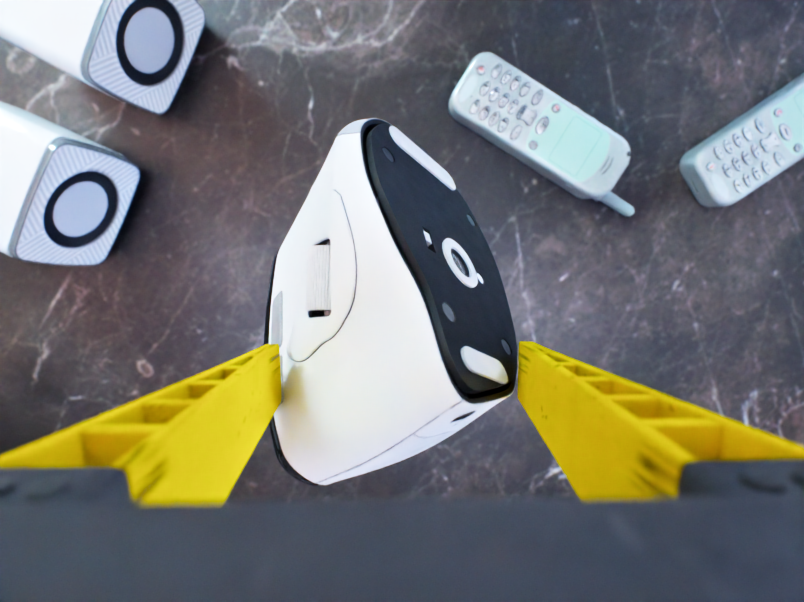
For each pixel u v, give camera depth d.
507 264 0.389
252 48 0.367
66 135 0.312
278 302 0.168
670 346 0.399
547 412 0.121
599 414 0.090
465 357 0.125
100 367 0.396
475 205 0.383
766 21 0.369
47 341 0.393
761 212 0.387
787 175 0.383
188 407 0.088
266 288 0.389
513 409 0.404
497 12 0.366
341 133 0.154
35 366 0.395
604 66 0.372
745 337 0.399
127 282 0.388
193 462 0.085
